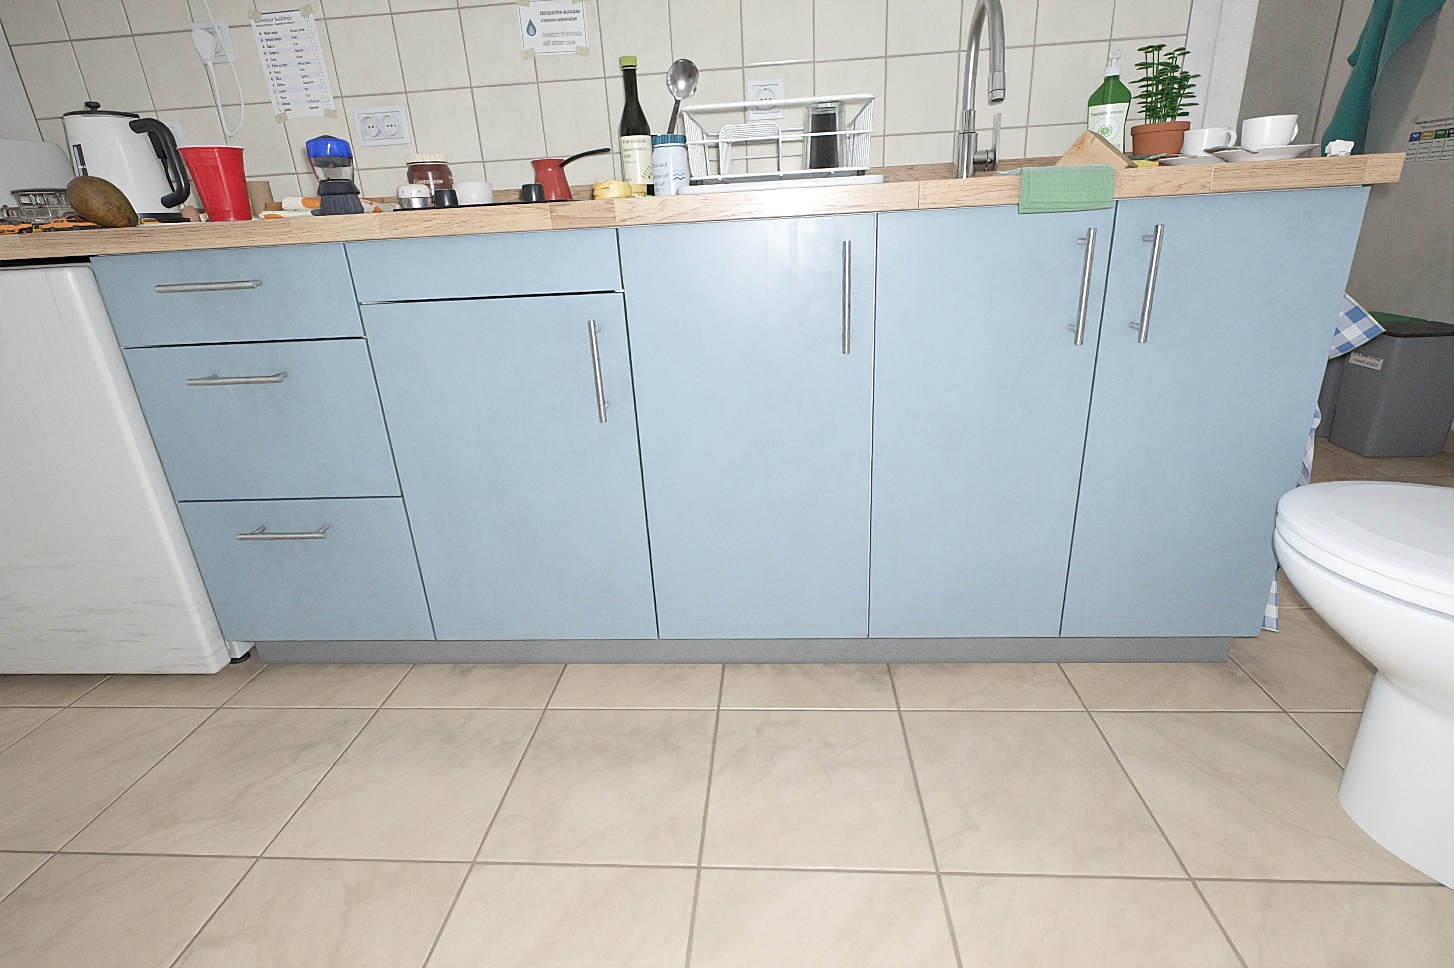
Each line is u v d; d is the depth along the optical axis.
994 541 1.222
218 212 1.159
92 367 1.196
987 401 1.136
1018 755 1.153
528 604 1.336
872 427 1.176
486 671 1.449
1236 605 1.233
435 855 1.029
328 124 1.602
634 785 1.136
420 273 1.128
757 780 1.132
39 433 1.249
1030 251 1.052
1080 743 1.171
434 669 1.465
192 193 1.678
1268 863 0.946
